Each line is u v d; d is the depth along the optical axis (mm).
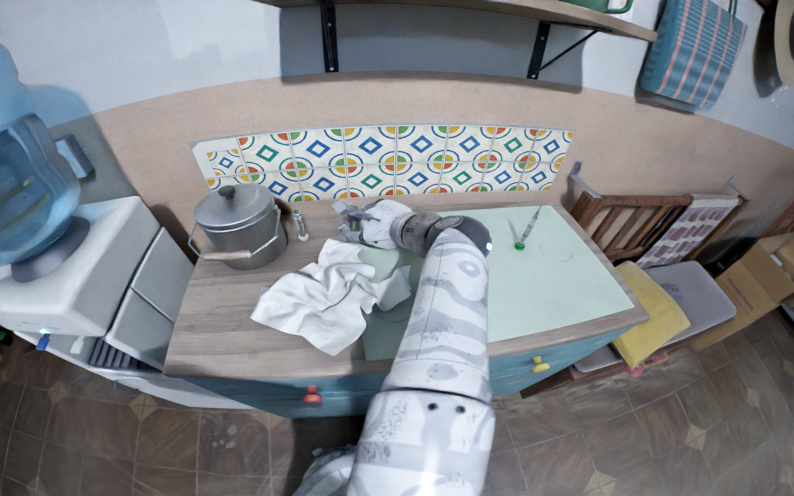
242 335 432
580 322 452
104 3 257
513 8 285
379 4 370
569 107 556
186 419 906
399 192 706
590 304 478
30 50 261
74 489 546
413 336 204
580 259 565
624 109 558
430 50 447
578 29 406
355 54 441
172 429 863
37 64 289
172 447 805
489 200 772
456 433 133
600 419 913
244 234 464
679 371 1019
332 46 421
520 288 510
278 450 859
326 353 417
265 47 405
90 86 370
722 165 726
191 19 334
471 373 168
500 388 763
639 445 793
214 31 362
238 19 354
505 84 510
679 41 352
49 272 329
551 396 1017
